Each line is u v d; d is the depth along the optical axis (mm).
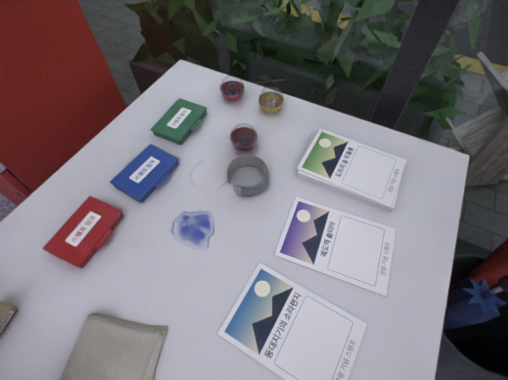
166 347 353
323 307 376
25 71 661
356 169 482
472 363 554
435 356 347
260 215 451
